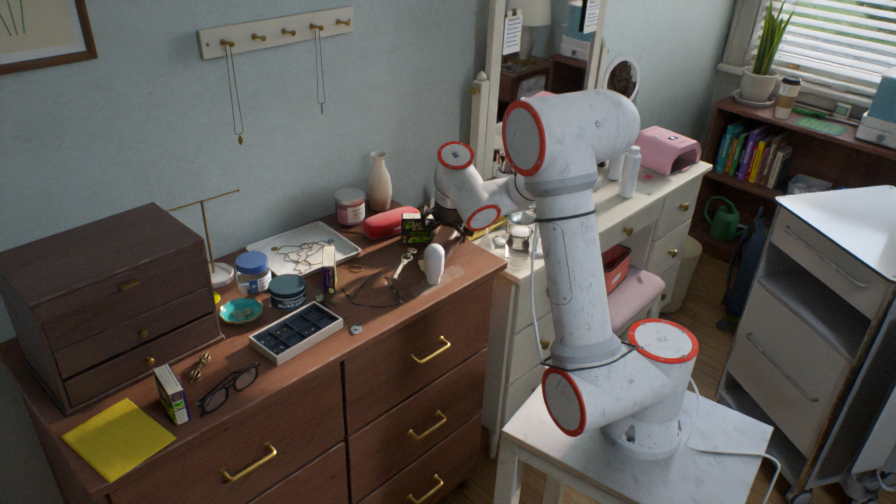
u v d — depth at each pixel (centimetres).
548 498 167.7
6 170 123.8
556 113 99.8
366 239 173.0
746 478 116.9
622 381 107.8
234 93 150.4
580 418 105.7
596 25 224.6
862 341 176.1
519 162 105.4
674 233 250.1
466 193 139.9
